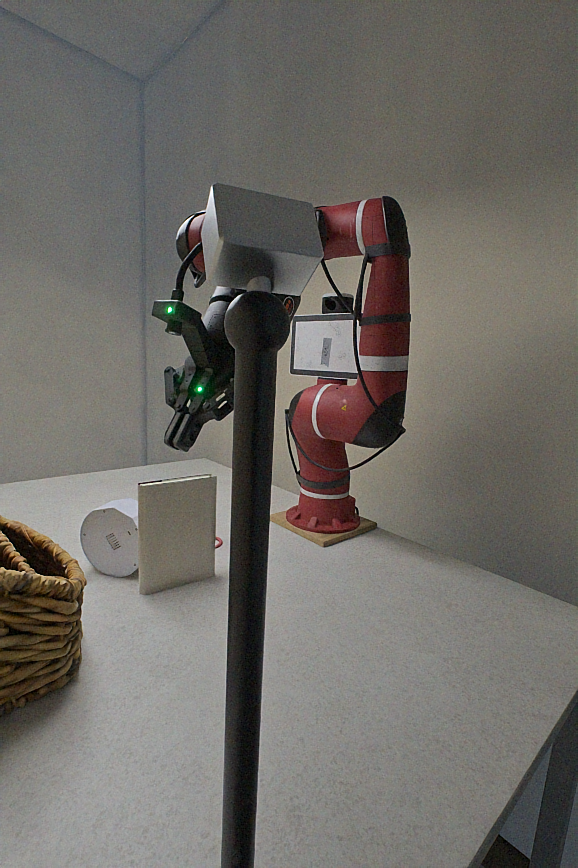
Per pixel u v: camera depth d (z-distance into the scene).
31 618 0.509
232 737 0.200
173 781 0.443
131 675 0.586
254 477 0.176
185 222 0.577
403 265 0.820
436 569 0.943
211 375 0.459
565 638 0.718
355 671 0.615
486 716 0.547
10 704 0.509
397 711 0.547
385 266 0.809
